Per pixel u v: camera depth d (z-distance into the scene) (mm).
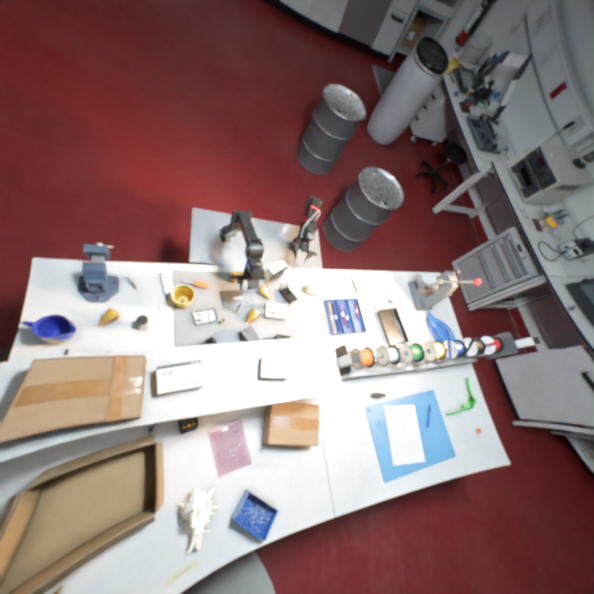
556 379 2890
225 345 1183
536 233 3096
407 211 3927
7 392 926
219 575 1623
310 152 3334
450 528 2562
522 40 4077
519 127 3911
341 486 1482
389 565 2292
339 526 2245
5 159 2378
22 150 2439
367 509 2361
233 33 3893
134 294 1457
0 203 2252
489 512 2748
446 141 4812
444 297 1959
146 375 1047
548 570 2763
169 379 1015
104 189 2534
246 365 1185
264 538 1268
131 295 1451
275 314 1638
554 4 3859
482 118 3827
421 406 1821
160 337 1429
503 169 3354
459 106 3853
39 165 2433
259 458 1394
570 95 3536
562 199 3312
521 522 2830
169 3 3598
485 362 3428
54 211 2335
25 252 2174
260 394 1164
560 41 3722
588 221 3334
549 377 2931
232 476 1328
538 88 3830
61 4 3045
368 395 1720
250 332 1529
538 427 3339
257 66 3871
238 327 1582
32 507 1100
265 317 1638
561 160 3148
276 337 1598
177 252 2562
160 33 3407
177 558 1187
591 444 3309
